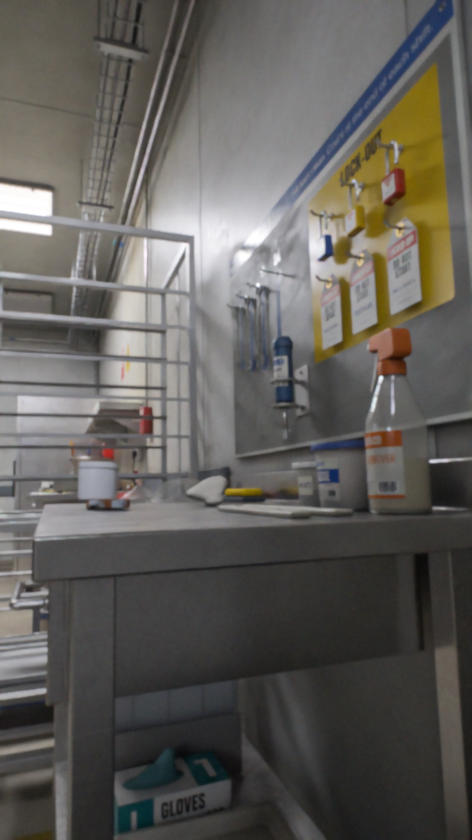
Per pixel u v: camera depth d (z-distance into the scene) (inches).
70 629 19.61
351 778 37.46
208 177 76.14
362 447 28.72
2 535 242.14
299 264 45.77
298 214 46.16
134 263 145.48
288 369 43.54
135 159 118.71
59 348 261.37
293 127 48.98
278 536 20.29
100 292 199.77
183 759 43.05
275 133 53.01
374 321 34.13
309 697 43.68
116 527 20.48
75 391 261.34
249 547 19.83
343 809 38.38
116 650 21.07
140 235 67.64
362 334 36.18
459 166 27.80
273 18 54.13
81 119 114.81
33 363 256.30
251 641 22.99
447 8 28.89
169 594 22.05
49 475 61.11
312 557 20.66
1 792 62.29
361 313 35.60
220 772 40.98
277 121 52.59
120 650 21.12
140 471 128.35
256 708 54.61
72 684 18.46
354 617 24.82
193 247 69.58
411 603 25.97
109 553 18.10
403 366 26.11
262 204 55.95
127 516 28.29
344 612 24.68
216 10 74.02
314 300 42.96
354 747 37.18
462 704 23.74
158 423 107.97
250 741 56.01
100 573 17.92
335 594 24.64
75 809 17.98
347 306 38.11
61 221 64.34
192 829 37.74
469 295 26.94
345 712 38.39
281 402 43.37
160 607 21.86
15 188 137.28
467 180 27.26
